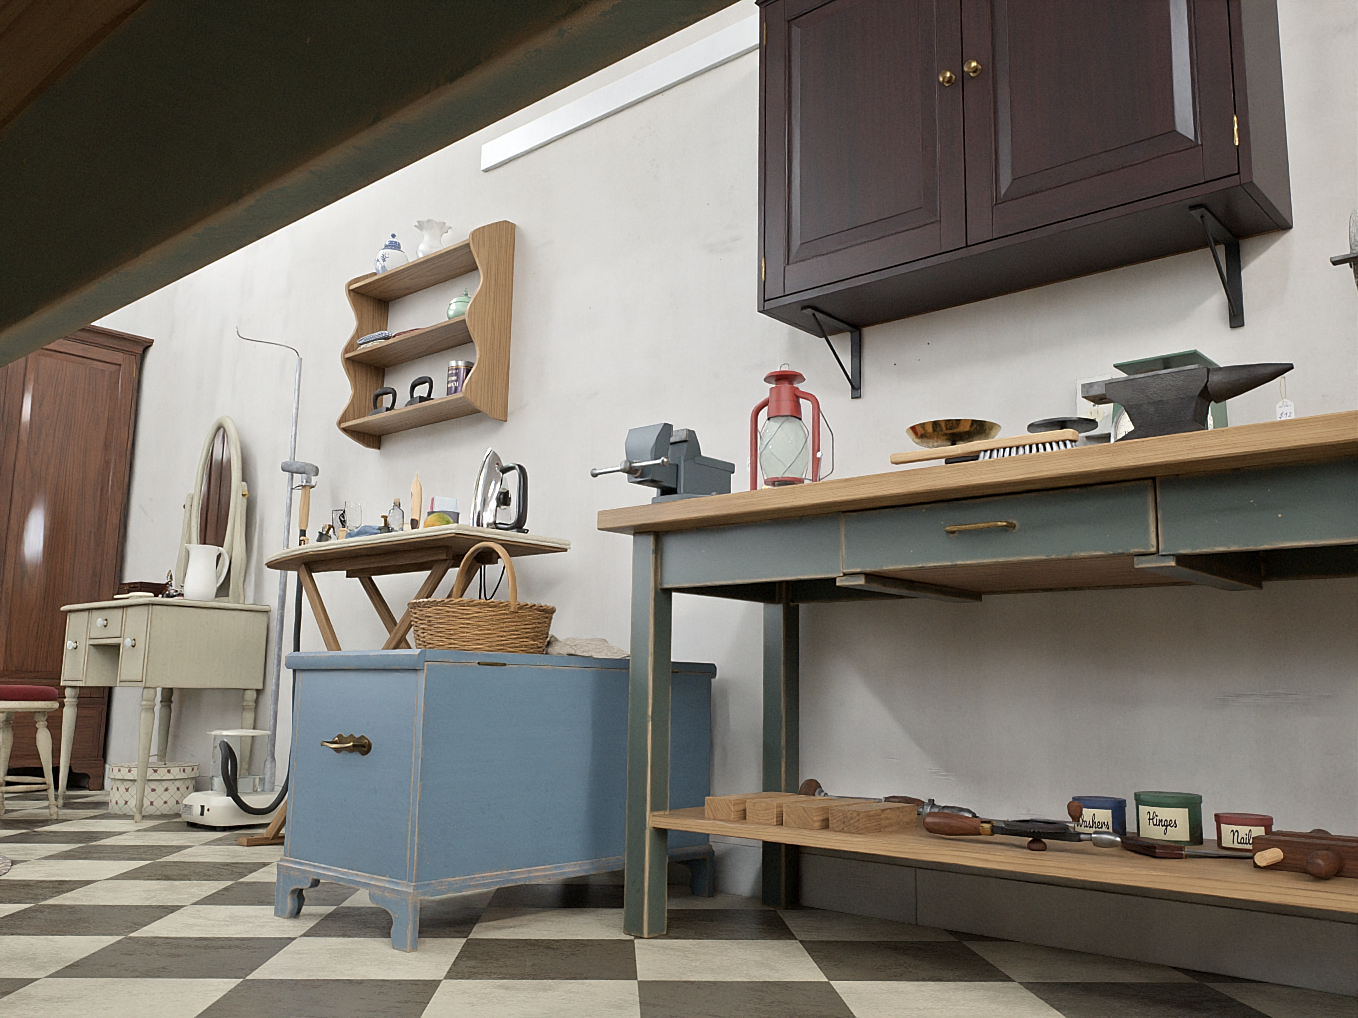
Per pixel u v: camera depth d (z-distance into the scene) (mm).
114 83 484
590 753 2329
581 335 3217
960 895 2230
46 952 1918
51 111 535
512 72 304
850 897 2392
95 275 470
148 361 5188
